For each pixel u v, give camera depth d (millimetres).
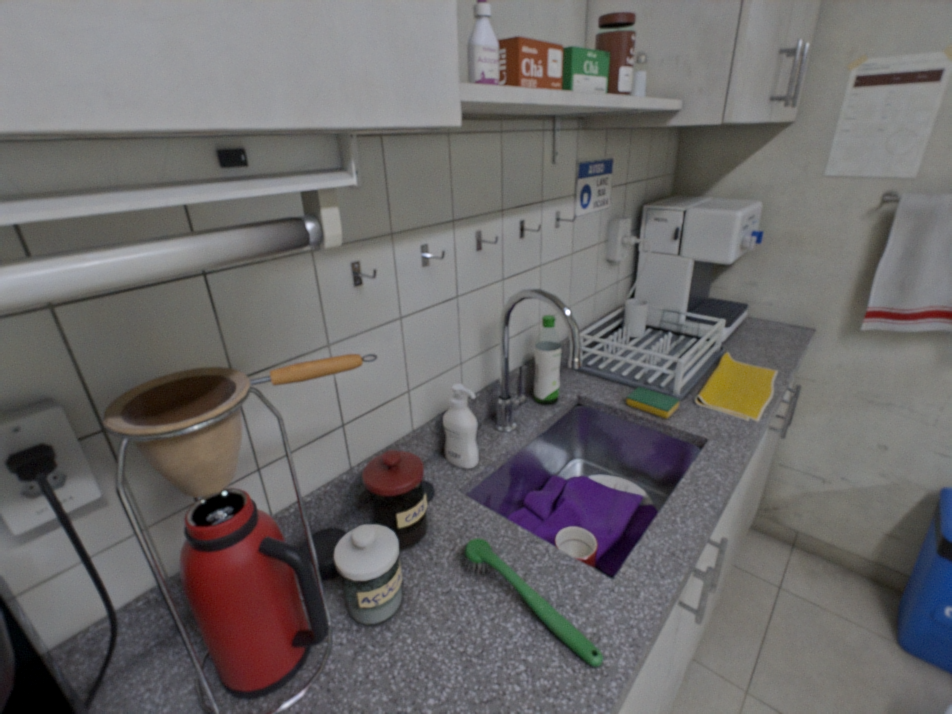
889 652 1472
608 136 1260
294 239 360
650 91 1030
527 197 1055
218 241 321
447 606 685
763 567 1769
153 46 235
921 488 1526
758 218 1497
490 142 920
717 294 1730
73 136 234
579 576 724
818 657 1465
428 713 558
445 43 370
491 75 617
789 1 1059
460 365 1021
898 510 1589
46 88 211
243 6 260
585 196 1241
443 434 1012
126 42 227
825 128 1382
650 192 1558
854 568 1735
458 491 905
